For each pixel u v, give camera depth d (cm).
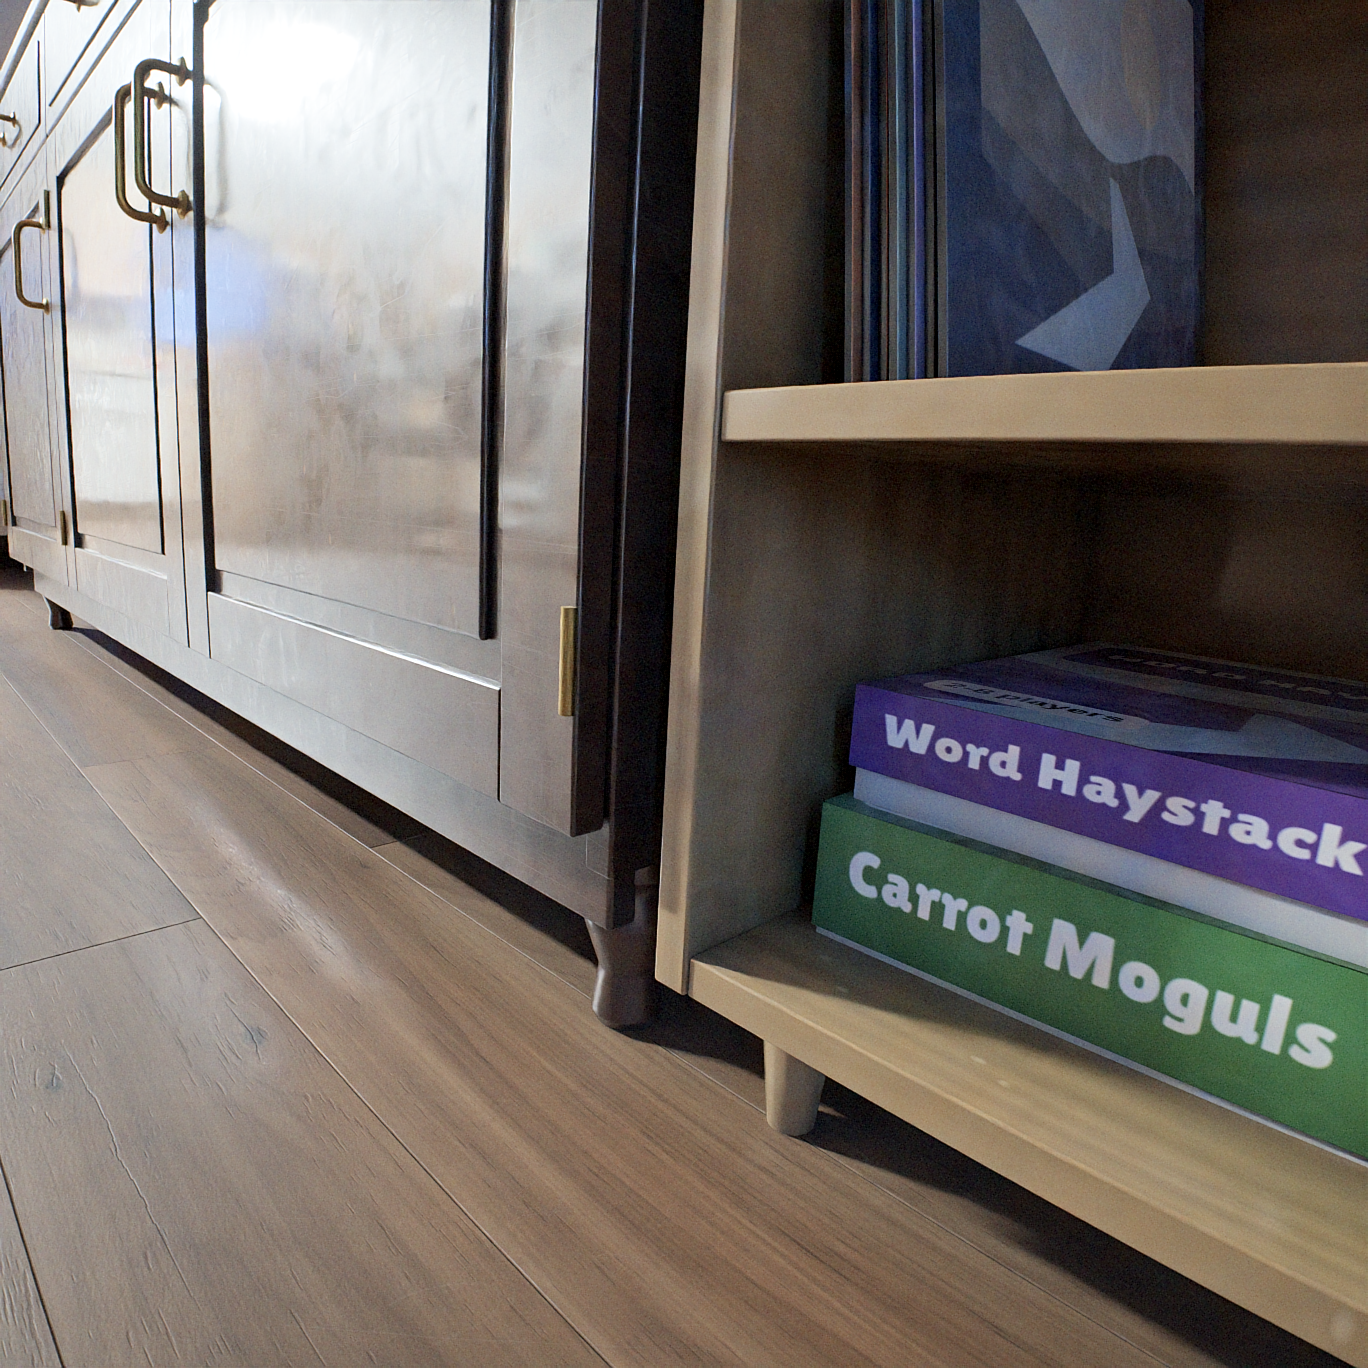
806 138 31.5
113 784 74.7
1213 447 21.3
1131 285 40.2
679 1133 37.1
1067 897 29.9
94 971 46.1
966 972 32.9
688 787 33.9
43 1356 24.8
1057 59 33.0
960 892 32.7
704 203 30.1
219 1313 27.0
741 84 28.8
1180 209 45.1
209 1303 27.4
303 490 52.7
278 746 88.5
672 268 34.6
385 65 41.2
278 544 56.4
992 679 38.8
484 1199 32.8
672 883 35.2
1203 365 49.6
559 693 35.3
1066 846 30.7
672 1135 36.9
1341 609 49.1
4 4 201.7
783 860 38.9
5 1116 34.8
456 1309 28.0
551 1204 32.8
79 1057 39.0
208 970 47.1
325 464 50.1
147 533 79.0
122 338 79.3
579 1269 29.9
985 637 49.2
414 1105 37.8
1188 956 27.3
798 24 30.1
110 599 91.8
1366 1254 21.2
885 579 40.6
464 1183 33.5
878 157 30.1
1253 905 26.4
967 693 35.4
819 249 33.1
